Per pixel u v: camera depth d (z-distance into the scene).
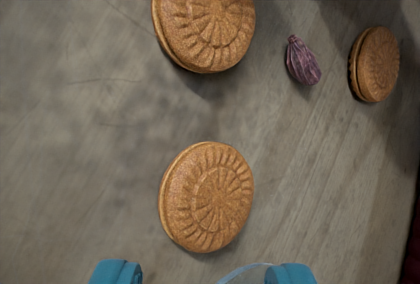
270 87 0.180
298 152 0.200
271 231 0.193
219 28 0.137
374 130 0.251
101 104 0.127
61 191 0.121
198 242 0.143
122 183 0.135
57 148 0.119
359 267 0.259
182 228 0.137
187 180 0.137
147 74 0.137
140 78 0.135
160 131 0.143
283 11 0.180
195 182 0.139
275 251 0.197
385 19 0.244
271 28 0.176
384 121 0.259
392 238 0.289
